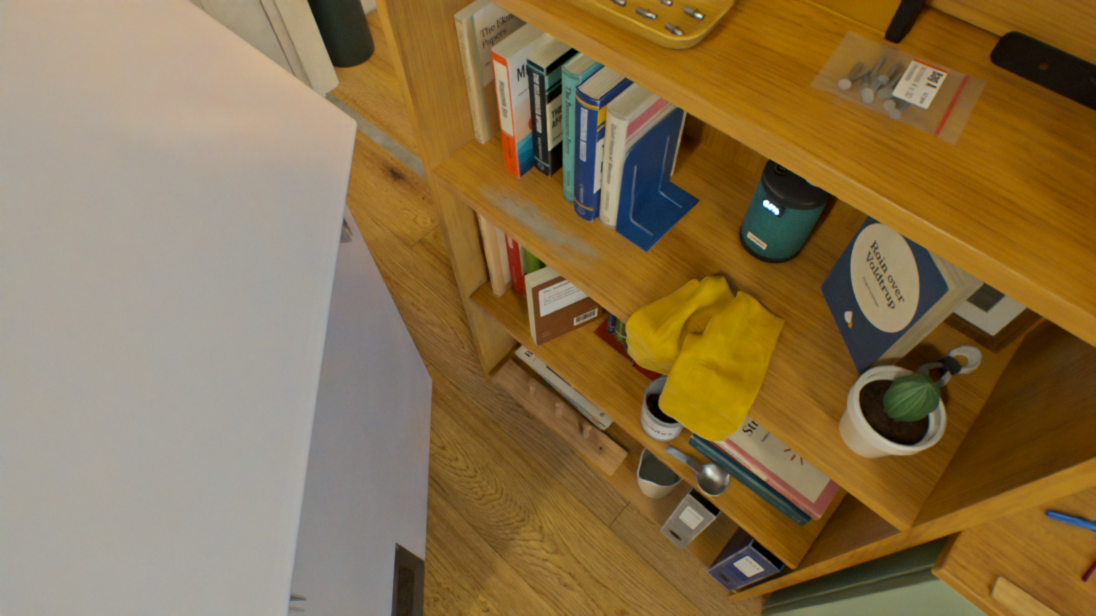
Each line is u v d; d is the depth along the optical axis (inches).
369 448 37.06
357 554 33.55
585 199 28.74
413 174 72.00
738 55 16.74
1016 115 15.29
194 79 23.12
